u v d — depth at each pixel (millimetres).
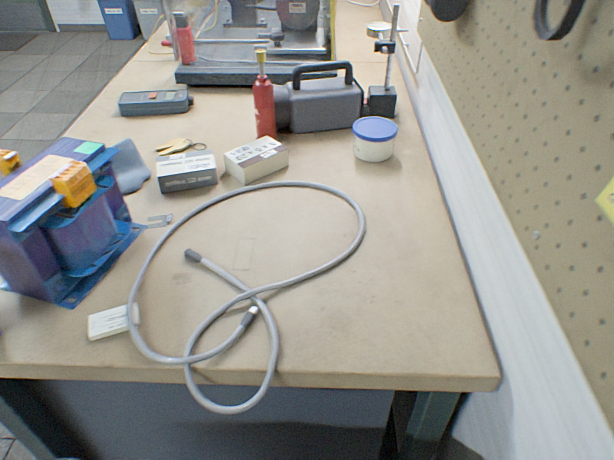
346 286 605
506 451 513
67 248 569
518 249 492
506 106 469
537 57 404
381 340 539
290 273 624
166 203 749
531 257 408
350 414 738
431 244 666
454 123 736
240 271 628
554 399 412
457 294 592
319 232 689
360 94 890
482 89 540
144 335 548
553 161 373
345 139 904
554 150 372
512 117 454
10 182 546
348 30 1425
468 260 655
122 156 800
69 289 601
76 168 542
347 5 1643
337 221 709
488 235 579
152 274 625
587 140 326
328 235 684
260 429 787
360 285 606
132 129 944
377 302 583
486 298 582
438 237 678
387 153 834
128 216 682
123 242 673
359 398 702
